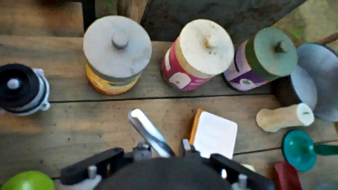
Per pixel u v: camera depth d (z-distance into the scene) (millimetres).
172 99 497
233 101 541
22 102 331
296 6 720
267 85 585
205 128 476
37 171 353
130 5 883
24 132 397
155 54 513
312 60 606
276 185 516
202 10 686
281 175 522
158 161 91
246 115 542
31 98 336
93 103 445
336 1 2113
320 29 1943
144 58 357
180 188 69
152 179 75
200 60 386
